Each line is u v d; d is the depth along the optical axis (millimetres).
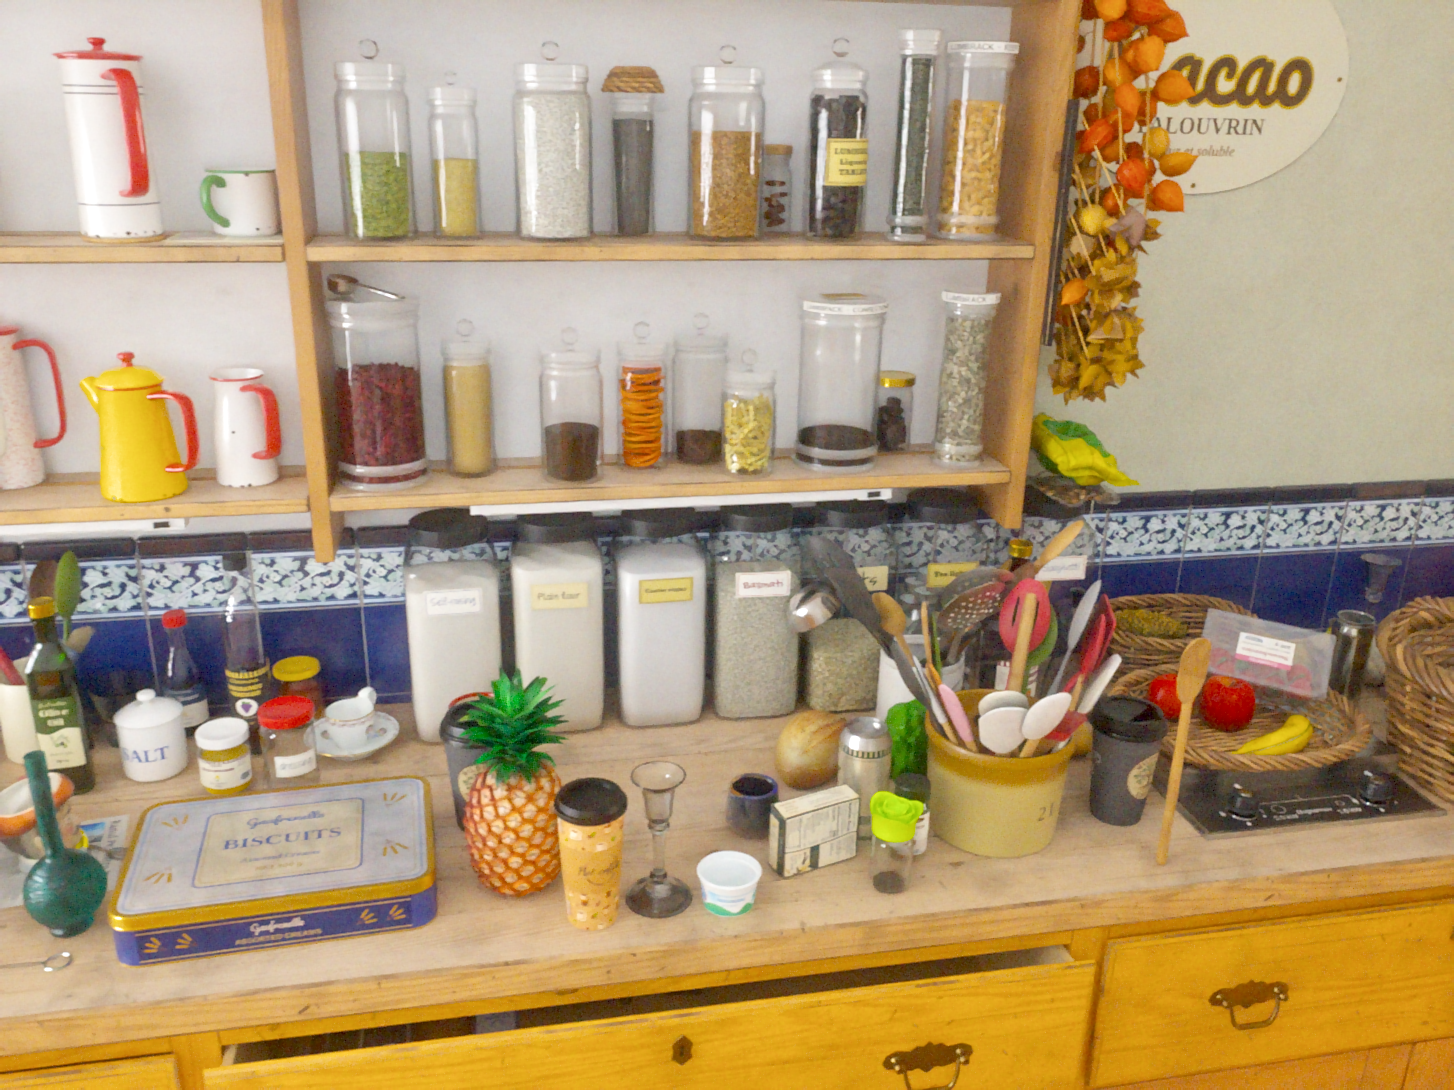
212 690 1835
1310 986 1609
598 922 1389
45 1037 1260
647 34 1653
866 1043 1448
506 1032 1354
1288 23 1818
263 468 1649
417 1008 1371
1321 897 1549
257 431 1632
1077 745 1754
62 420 1625
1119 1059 1585
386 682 1885
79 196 1472
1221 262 1933
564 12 1623
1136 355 1699
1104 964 1535
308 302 1535
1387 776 1736
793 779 1670
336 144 1623
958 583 1638
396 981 1320
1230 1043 1615
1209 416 2022
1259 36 1816
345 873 1380
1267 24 1812
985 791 1507
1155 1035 1583
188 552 1751
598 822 1331
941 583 1848
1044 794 1516
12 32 1508
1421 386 2084
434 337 1732
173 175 1597
